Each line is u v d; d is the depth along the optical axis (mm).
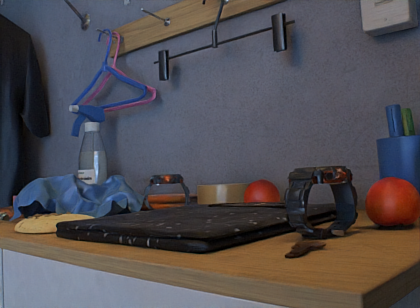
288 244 392
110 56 1128
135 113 1069
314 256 331
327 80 741
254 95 838
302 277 268
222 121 887
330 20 743
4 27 1252
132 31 1074
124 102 992
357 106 703
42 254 447
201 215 498
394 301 258
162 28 1001
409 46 654
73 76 1268
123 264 357
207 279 297
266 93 821
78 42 1262
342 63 725
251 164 834
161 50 935
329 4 746
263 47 831
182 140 958
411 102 648
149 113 1035
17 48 1268
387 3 644
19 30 1288
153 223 438
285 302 257
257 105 833
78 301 397
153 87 1031
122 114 1103
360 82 702
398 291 264
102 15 1189
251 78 845
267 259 329
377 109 682
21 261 476
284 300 257
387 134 669
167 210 598
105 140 1144
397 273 266
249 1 841
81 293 394
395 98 664
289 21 735
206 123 915
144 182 1033
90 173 990
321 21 754
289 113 786
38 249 453
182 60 972
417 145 535
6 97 1226
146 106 1043
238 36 804
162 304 323
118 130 1110
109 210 641
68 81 1285
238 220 447
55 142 1314
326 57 744
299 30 782
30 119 1259
